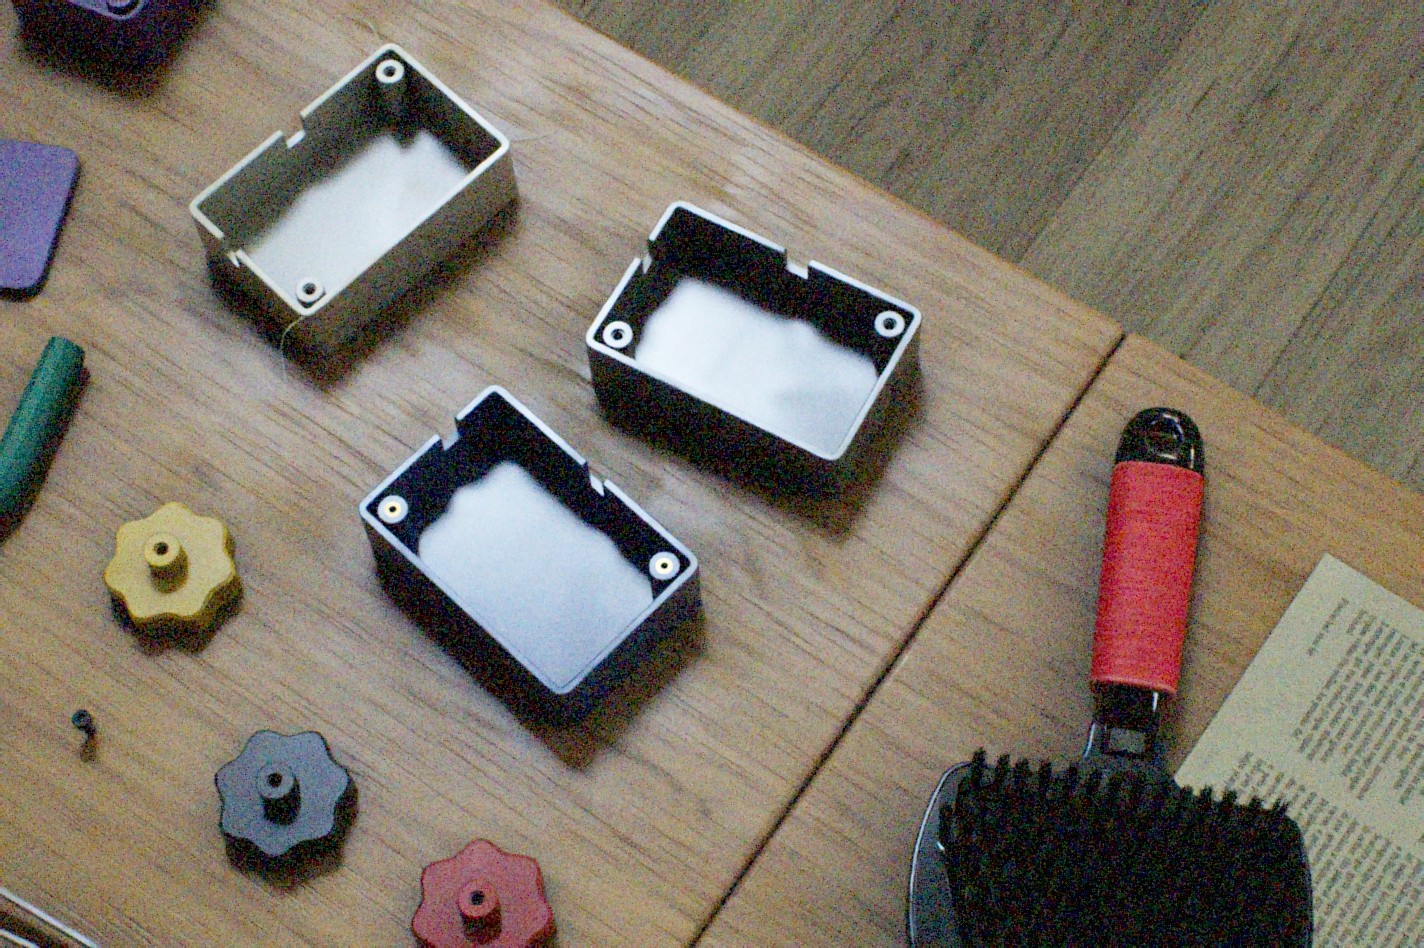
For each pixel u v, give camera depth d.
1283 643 0.704
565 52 0.800
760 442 0.719
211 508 0.735
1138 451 0.714
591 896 0.681
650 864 0.685
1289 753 0.691
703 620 0.715
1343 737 0.692
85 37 0.797
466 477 0.734
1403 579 0.712
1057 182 1.823
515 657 0.684
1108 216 1.810
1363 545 0.717
